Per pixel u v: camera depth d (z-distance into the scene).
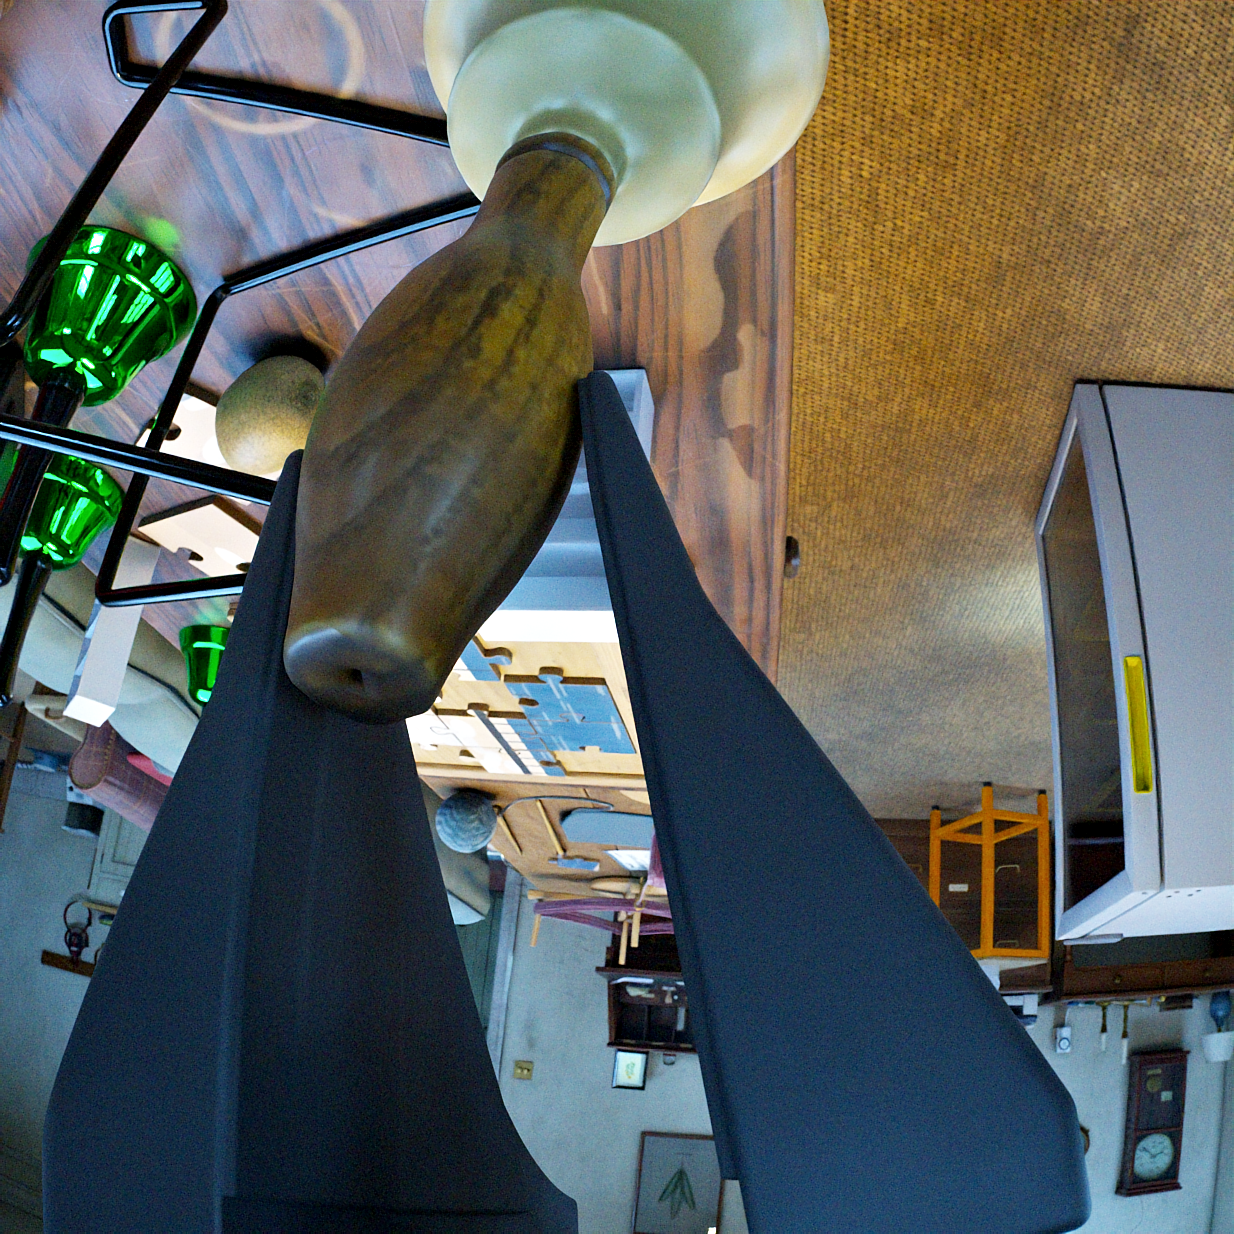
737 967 0.060
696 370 0.370
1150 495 1.401
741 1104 0.055
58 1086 0.064
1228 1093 3.717
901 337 1.507
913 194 1.232
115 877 4.520
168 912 0.070
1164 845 1.184
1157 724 1.255
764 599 0.538
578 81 0.130
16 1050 4.598
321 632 0.072
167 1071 0.063
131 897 0.072
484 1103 0.109
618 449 0.085
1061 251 1.272
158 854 0.073
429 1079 0.095
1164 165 1.078
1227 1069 3.794
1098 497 1.418
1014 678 2.683
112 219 0.306
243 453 0.363
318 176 0.291
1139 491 1.407
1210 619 1.297
